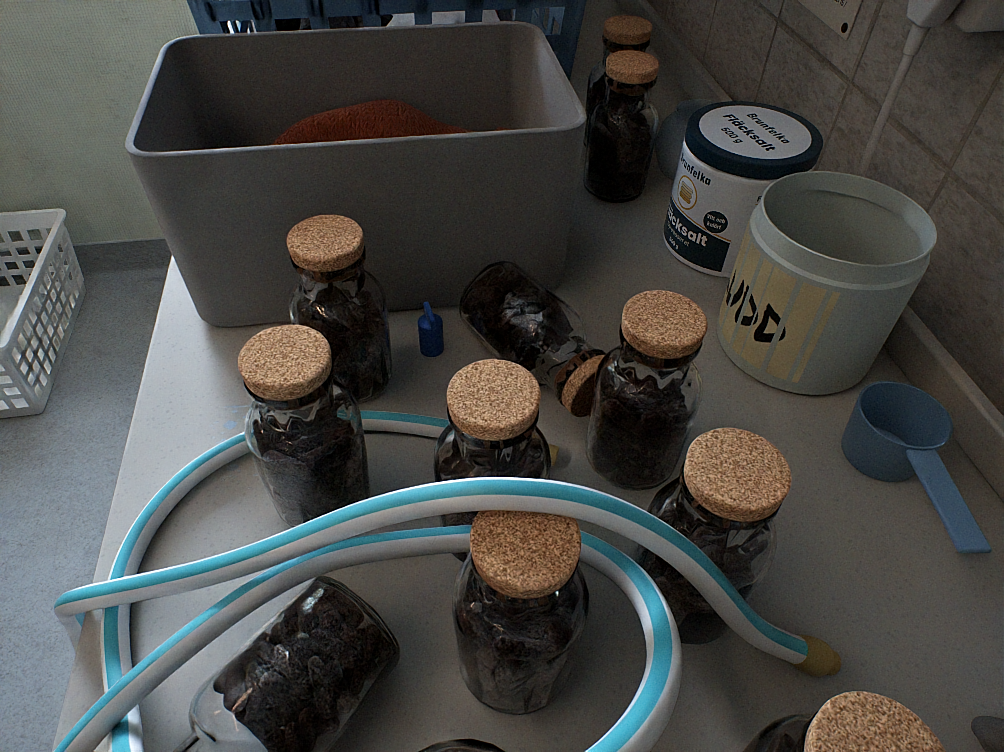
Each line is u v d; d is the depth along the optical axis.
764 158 0.528
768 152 0.534
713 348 0.542
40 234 1.893
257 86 0.594
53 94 1.647
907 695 0.367
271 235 0.490
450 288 0.552
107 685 0.345
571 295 0.583
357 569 0.410
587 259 0.616
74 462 1.556
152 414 0.487
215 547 0.418
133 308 1.907
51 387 1.698
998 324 0.518
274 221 0.482
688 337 0.371
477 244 0.525
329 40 0.578
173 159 0.438
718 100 0.764
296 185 0.465
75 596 0.375
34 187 1.798
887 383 0.463
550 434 0.481
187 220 0.470
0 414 1.623
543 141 0.471
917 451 0.426
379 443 0.474
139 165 0.443
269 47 0.574
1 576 1.368
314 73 0.594
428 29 0.585
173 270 0.596
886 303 0.448
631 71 0.594
